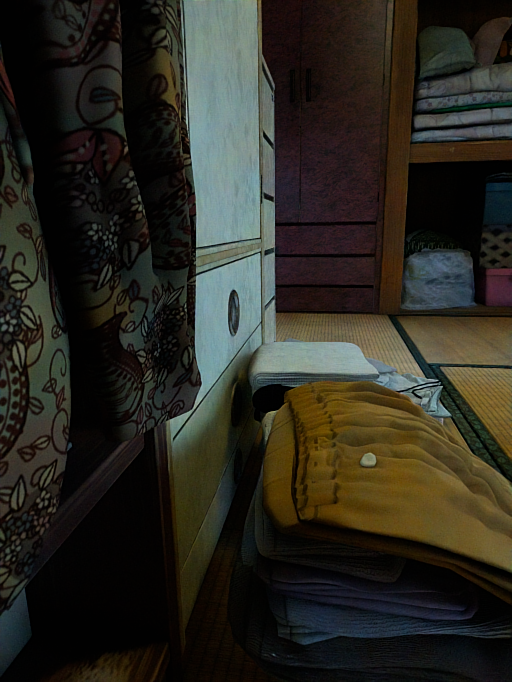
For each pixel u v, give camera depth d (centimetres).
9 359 16.2
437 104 217.1
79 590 42.0
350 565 34.4
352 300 233.4
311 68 211.4
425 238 263.9
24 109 26.0
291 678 33.7
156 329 24.4
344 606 34.7
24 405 17.0
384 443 40.4
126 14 19.9
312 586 34.2
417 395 92.6
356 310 234.3
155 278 22.7
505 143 213.5
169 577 40.7
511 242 235.3
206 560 57.7
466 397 118.6
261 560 36.7
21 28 17.2
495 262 238.7
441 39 217.0
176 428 45.1
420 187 289.4
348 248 227.7
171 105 20.9
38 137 27.2
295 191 225.3
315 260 231.7
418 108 219.5
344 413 45.0
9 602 16.8
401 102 207.4
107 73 18.0
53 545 24.9
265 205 132.5
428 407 92.5
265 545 35.1
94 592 41.8
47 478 18.3
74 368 36.7
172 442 43.6
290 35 209.6
